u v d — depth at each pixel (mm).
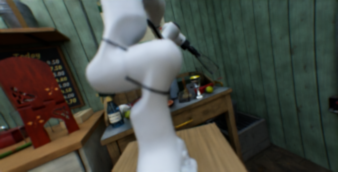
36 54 942
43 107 639
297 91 1006
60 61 990
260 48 1152
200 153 406
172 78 294
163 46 263
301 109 1022
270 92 1190
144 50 263
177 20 1348
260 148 1286
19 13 805
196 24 1438
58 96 670
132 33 314
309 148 1069
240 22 1253
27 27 827
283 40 986
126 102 1183
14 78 587
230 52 1469
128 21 289
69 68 1015
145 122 288
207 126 554
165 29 771
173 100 949
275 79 1117
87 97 1083
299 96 1005
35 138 616
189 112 780
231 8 1299
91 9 1057
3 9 781
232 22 1338
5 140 776
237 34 1320
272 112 1233
